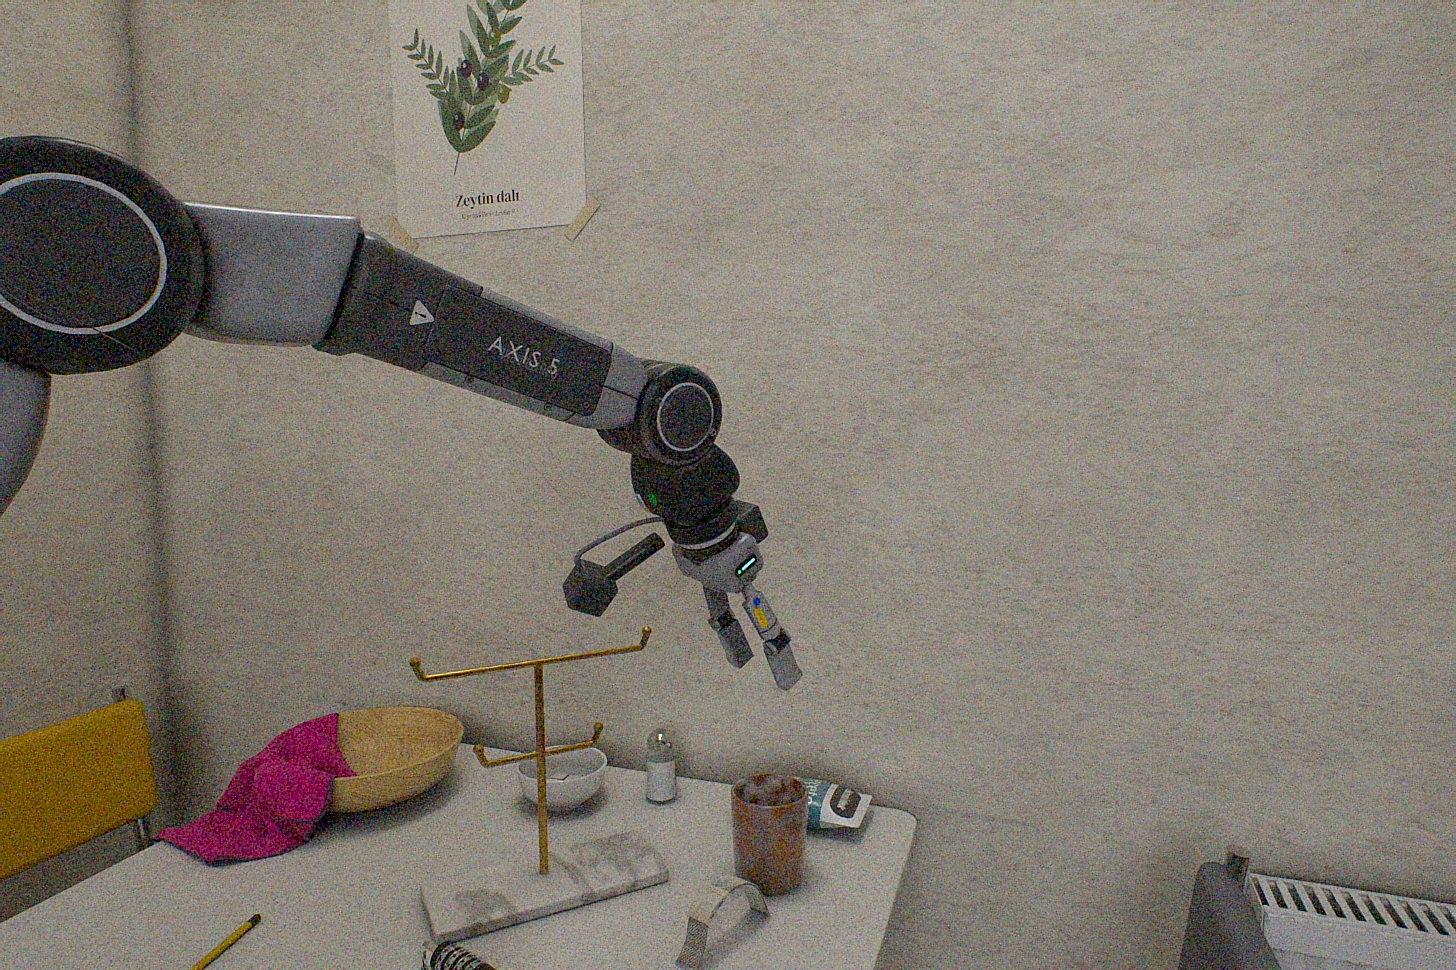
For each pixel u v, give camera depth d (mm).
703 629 1146
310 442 1328
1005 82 972
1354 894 893
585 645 1205
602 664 1199
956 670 1046
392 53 1222
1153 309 945
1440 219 856
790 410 1084
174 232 322
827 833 1002
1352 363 890
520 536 1223
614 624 1188
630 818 1038
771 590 1112
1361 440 893
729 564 544
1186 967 805
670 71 1095
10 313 293
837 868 928
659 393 486
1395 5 853
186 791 1479
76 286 302
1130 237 946
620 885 877
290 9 1272
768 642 576
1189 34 911
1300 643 927
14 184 291
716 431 516
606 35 1119
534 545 1217
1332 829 932
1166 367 945
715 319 1105
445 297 404
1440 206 855
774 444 1094
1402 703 901
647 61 1104
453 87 1195
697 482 518
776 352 1083
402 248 1245
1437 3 843
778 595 1109
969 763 1050
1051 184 966
